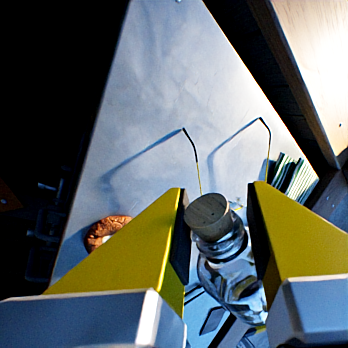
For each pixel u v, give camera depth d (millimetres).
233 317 686
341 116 394
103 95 190
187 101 235
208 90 242
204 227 54
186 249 60
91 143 204
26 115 762
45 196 932
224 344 744
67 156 779
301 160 381
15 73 695
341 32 285
